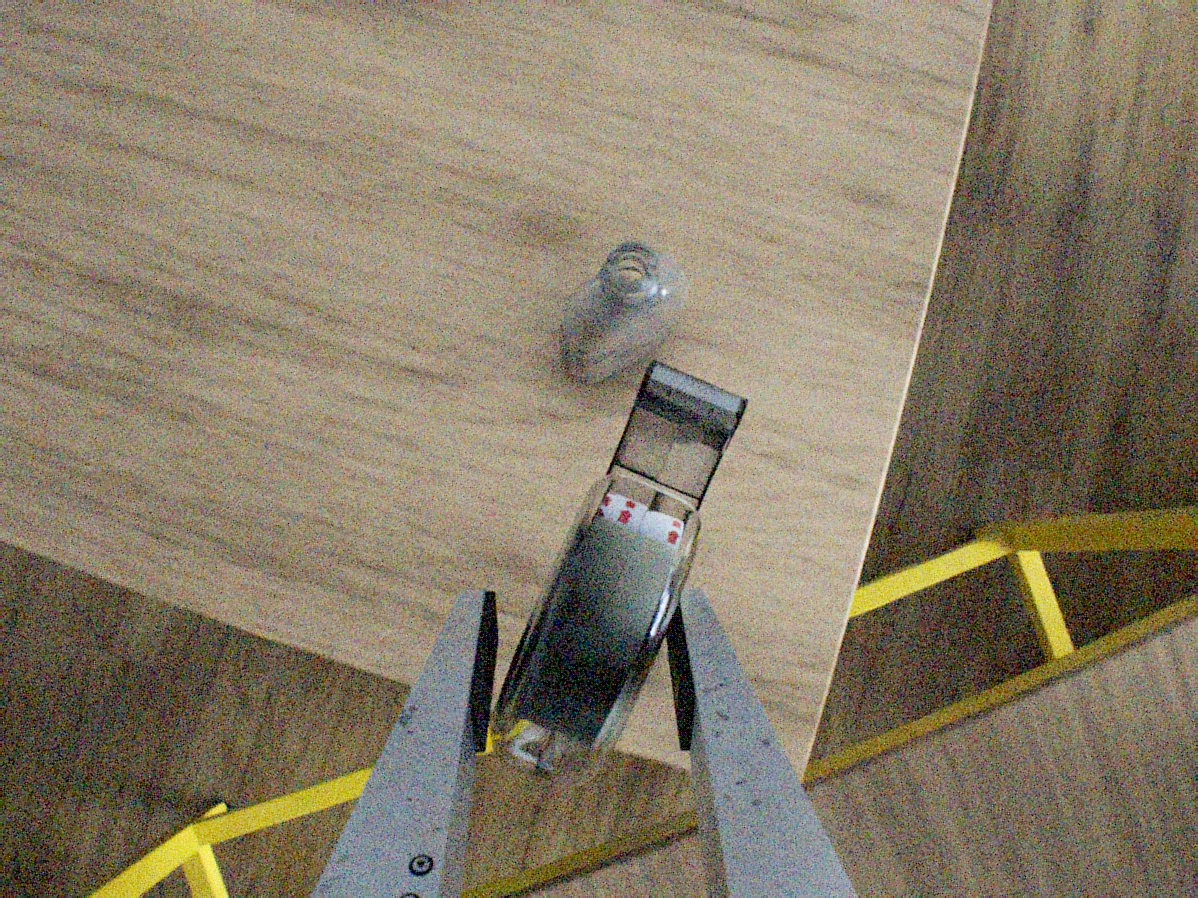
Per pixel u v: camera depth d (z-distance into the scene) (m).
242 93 0.459
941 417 1.373
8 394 0.432
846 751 0.555
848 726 1.302
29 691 1.262
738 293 0.453
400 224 0.452
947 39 0.479
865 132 0.469
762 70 0.471
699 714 0.145
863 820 0.506
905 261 0.459
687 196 0.459
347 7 0.468
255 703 1.275
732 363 0.448
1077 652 0.568
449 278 0.449
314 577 0.426
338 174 0.454
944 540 1.346
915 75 0.475
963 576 1.340
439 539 0.430
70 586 1.287
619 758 1.284
